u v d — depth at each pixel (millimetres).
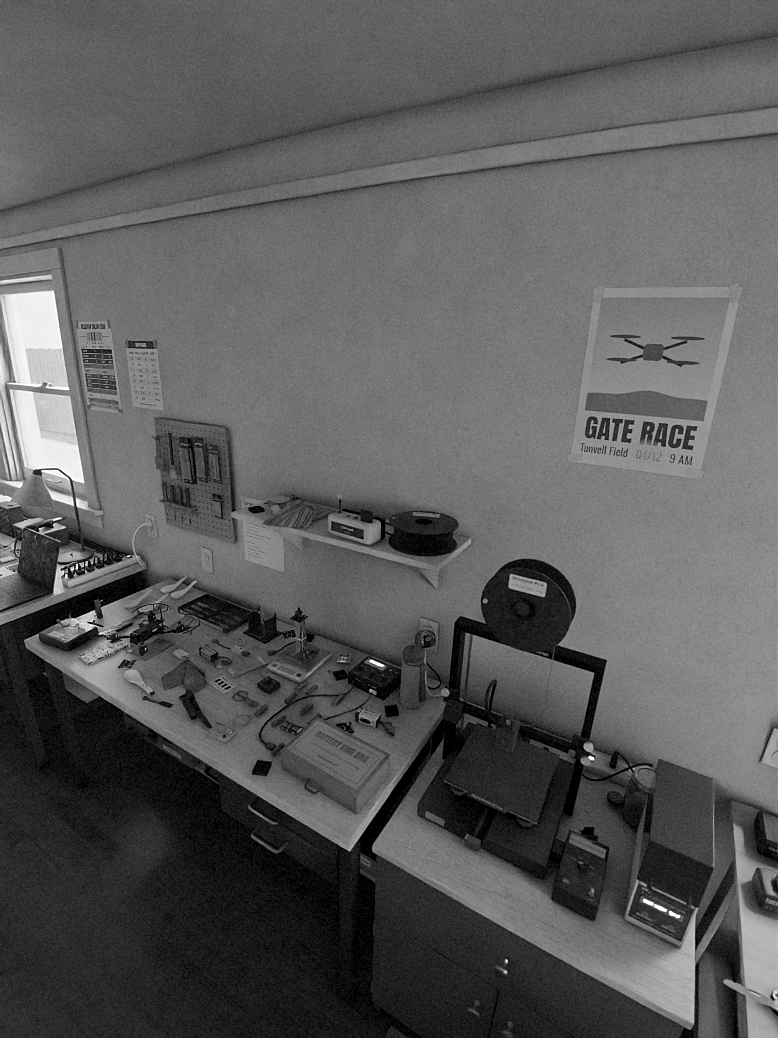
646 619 1289
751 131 920
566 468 1292
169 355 1952
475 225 1244
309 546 1837
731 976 1276
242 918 1616
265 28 934
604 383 1191
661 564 1235
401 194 1317
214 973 1460
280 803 1213
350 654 1787
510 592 1079
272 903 1667
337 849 1214
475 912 1041
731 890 1200
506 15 873
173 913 1619
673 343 1097
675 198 1024
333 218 1437
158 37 965
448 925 1097
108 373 2188
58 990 1391
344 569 1779
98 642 1815
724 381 1068
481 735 1352
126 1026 1323
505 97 1131
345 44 981
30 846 1810
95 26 928
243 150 1529
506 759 1272
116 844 1841
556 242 1162
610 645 1357
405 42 968
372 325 1466
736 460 1095
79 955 1482
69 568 2132
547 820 1164
